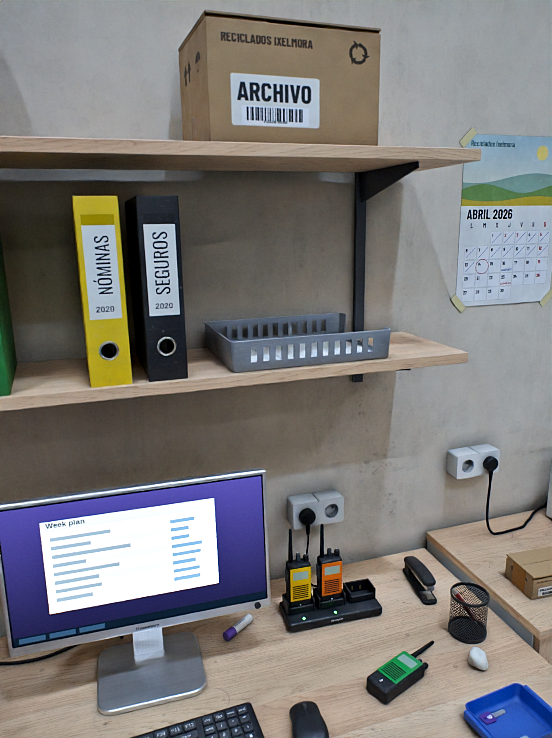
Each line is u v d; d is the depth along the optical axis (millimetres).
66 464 1272
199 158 991
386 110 1320
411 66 1315
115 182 1175
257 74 966
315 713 1029
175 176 1209
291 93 993
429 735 1024
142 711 1086
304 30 977
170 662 1190
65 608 1068
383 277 1412
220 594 1150
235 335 1327
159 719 1067
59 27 1085
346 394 1453
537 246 1531
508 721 1045
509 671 1166
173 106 1177
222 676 1167
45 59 1089
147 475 1336
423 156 1071
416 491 1589
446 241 1444
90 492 1053
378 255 1395
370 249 1385
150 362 1008
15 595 1039
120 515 1069
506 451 1658
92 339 968
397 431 1526
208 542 1126
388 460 1537
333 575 1319
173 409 1320
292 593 1301
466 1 1322
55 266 1175
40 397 953
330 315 1360
